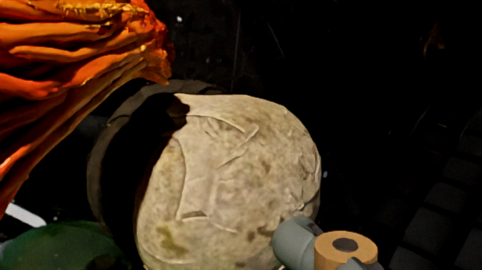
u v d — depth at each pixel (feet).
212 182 0.395
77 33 0.281
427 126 6.708
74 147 0.394
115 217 0.456
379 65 5.764
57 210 0.401
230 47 0.509
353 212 0.978
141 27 0.331
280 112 0.472
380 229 5.560
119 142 0.430
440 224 5.343
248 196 0.407
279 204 0.432
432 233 5.292
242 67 0.536
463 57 8.366
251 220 0.411
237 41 0.515
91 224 0.435
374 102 6.017
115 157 0.432
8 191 0.277
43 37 0.260
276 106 0.482
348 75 5.183
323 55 4.610
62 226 0.410
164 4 0.420
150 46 0.343
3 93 0.259
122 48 0.322
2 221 0.364
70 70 0.284
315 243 0.326
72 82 0.286
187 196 0.392
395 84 6.396
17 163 0.284
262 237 0.425
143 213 0.414
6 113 0.261
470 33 8.546
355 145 5.979
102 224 0.445
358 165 6.281
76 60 0.286
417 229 5.397
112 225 0.456
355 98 5.522
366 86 5.659
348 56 5.036
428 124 6.589
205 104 0.442
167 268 0.416
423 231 5.351
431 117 6.855
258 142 0.422
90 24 0.290
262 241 0.427
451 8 7.239
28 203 0.377
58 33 0.269
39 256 0.401
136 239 0.436
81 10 0.279
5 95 0.261
